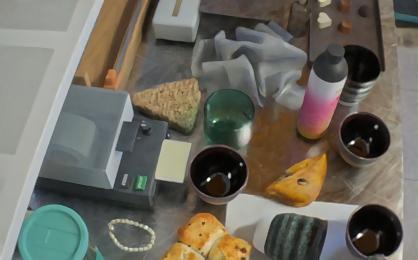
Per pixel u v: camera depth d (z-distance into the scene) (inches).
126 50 35.29
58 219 23.62
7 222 15.50
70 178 28.99
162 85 34.79
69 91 30.46
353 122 32.34
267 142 33.79
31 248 22.85
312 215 31.12
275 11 36.87
